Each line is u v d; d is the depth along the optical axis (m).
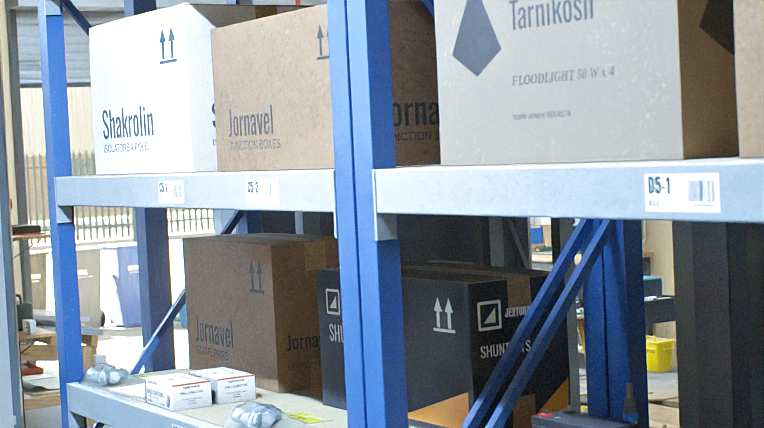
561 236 4.005
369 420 2.083
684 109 1.626
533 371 2.210
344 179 2.098
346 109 2.080
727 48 1.661
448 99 1.977
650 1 1.650
